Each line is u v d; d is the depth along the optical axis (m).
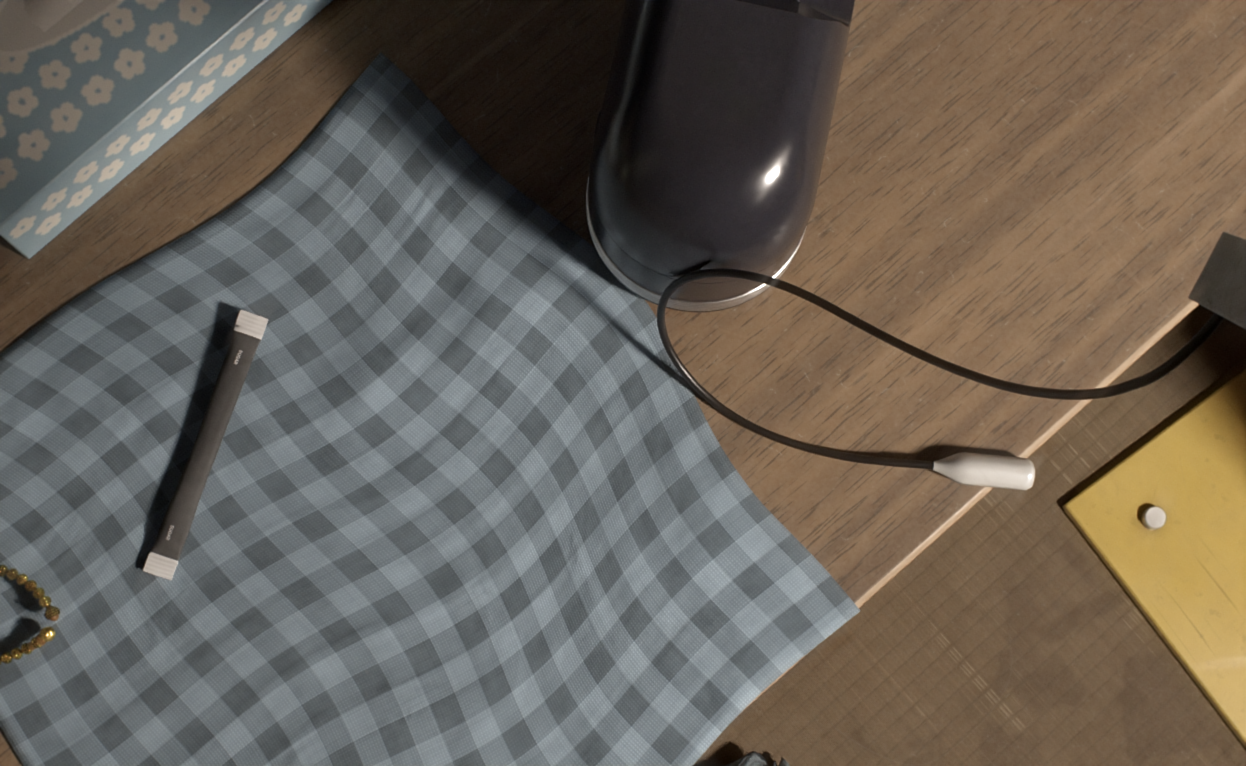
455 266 0.770
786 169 0.682
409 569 0.748
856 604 0.749
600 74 0.787
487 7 0.792
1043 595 1.490
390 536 0.750
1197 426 1.504
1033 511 1.503
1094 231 0.778
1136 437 1.515
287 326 0.765
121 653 0.740
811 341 0.768
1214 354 1.528
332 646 0.742
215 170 0.777
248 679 0.739
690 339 0.767
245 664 0.740
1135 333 0.770
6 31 0.739
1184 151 0.785
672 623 0.745
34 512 0.750
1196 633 1.474
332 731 0.736
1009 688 1.477
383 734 0.736
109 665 0.740
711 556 0.747
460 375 0.761
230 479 0.753
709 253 0.695
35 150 0.730
